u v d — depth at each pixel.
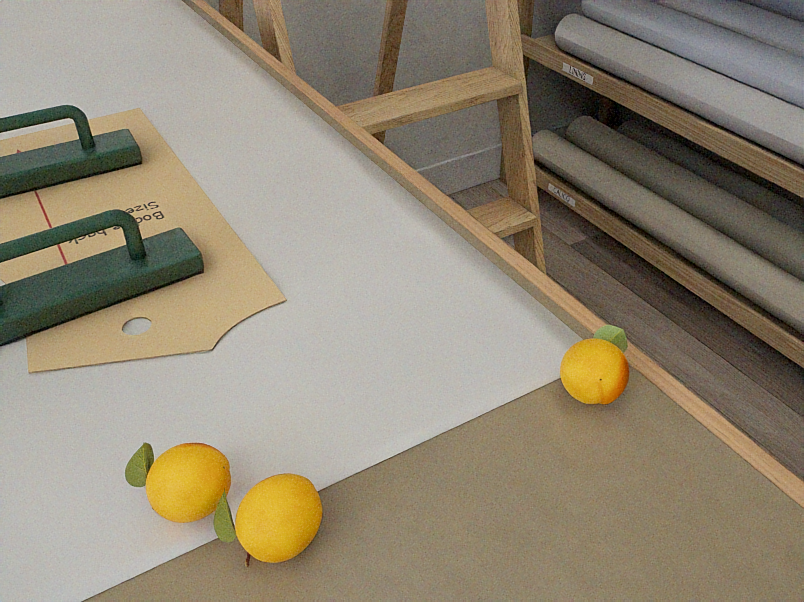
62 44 1.058
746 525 0.442
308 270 0.640
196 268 0.627
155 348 0.564
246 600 0.411
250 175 0.766
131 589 0.417
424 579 0.419
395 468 0.478
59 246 0.669
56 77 0.968
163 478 0.425
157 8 1.169
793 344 1.726
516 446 0.490
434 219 0.696
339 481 0.471
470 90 1.355
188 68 0.983
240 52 1.022
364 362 0.552
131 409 0.520
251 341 0.572
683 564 0.423
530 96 2.440
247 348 0.566
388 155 0.795
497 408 0.516
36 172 0.735
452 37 2.170
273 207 0.718
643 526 0.442
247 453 0.488
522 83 1.400
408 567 0.424
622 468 0.475
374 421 0.507
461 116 2.341
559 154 2.285
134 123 0.856
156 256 0.617
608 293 2.060
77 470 0.480
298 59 1.967
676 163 2.225
